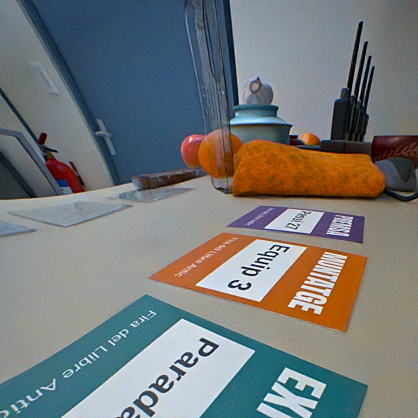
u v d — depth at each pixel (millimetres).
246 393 64
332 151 327
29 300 103
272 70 743
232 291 102
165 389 65
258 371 70
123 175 1358
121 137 1192
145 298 100
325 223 174
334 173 232
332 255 129
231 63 790
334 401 62
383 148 391
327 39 655
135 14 855
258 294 100
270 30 697
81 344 78
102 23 924
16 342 80
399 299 98
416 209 227
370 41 626
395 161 300
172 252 139
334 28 641
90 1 906
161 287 108
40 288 112
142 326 86
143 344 78
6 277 121
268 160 227
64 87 1150
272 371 70
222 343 79
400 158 301
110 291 107
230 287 105
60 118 1281
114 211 238
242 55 756
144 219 203
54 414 58
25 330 86
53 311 95
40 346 79
